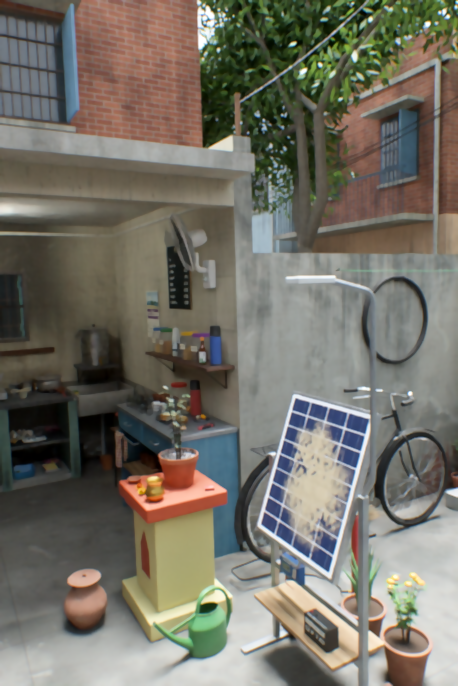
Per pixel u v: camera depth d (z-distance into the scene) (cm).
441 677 236.4
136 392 520.2
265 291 344.7
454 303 435.8
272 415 355.4
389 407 408.7
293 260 353.6
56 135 250.8
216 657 253.2
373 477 194.4
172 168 291.4
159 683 237.5
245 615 284.9
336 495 211.3
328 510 212.8
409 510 410.2
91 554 355.5
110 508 429.7
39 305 524.3
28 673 246.1
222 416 364.3
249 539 313.3
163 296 443.1
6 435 468.2
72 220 493.5
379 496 363.2
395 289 401.7
